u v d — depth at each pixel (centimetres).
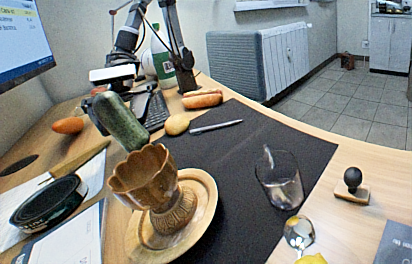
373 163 27.3
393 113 151.8
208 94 41.2
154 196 8.2
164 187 9.4
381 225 15.7
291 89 196.8
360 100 178.2
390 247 11.9
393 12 231.8
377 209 18.3
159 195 8.7
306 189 21.6
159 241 7.4
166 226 8.5
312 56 240.9
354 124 139.4
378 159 28.2
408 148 106.8
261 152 28.4
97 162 12.3
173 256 6.6
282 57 162.2
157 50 42.4
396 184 22.3
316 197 20.5
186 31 80.7
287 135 34.3
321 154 29.5
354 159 28.6
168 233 8.5
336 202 19.8
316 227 15.7
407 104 164.8
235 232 12.8
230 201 16.9
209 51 73.7
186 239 8.6
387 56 231.5
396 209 17.8
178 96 43.4
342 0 297.3
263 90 73.6
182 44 44.4
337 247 13.1
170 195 10.0
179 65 40.5
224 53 72.3
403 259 10.3
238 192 18.8
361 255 12.0
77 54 26.3
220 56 72.9
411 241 12.1
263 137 32.7
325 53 280.0
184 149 23.9
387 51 229.9
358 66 279.2
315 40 245.3
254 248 11.5
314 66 248.6
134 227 7.1
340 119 146.7
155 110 31.4
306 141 32.9
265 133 34.0
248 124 36.4
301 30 189.9
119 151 16.7
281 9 170.4
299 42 188.3
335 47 317.8
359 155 29.5
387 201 19.4
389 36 224.1
